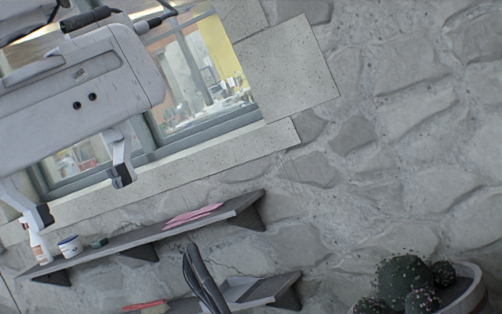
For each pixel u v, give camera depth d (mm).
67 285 4439
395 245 3428
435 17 3043
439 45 3070
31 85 613
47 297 4602
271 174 3615
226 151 3686
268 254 3760
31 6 592
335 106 3361
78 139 625
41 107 612
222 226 3836
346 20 3219
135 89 657
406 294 2941
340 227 3530
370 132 3322
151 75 667
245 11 3419
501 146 3075
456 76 3075
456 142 3157
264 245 3755
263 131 3559
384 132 3292
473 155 3140
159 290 4161
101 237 4241
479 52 3004
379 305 3038
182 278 4060
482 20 2961
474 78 3044
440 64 3091
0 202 4549
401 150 3280
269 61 3439
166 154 4225
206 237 3903
